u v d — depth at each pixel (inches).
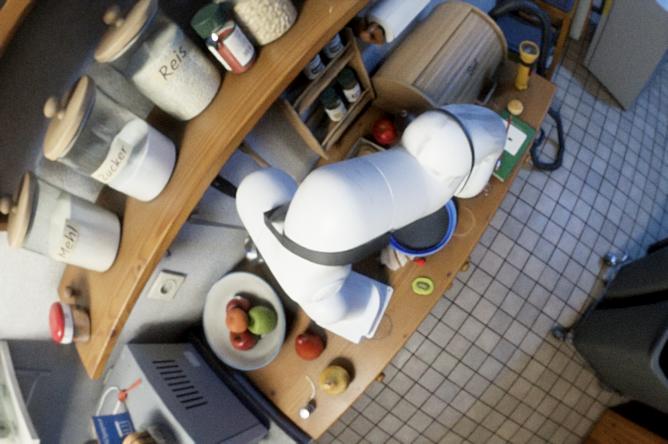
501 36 29.14
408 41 29.97
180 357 26.22
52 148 8.25
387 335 27.39
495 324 53.31
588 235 52.38
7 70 7.40
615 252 49.08
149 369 21.06
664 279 24.97
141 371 20.07
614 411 37.22
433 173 12.13
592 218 53.05
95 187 15.70
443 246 28.64
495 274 56.45
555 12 45.13
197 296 30.39
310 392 27.31
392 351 26.79
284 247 11.30
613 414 34.62
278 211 12.94
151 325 26.15
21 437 7.42
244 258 34.08
